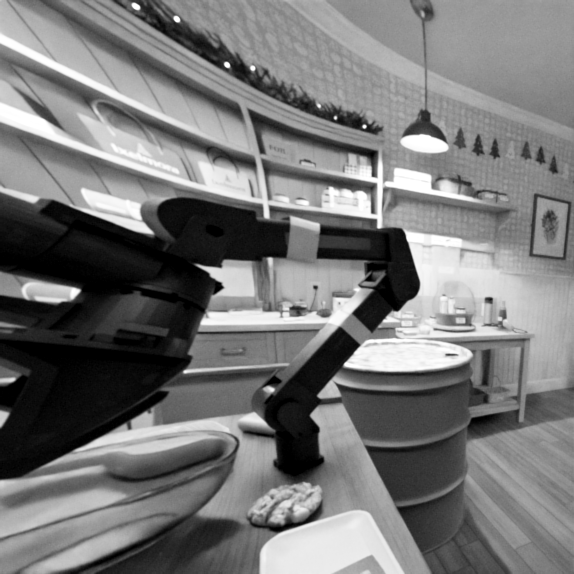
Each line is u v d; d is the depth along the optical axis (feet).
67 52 6.409
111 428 1.255
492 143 9.779
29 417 1.000
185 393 3.043
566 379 13.559
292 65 7.291
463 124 9.281
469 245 10.098
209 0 6.871
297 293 8.049
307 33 7.369
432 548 5.171
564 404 11.817
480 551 5.242
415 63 8.149
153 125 6.522
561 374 13.395
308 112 7.029
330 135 7.075
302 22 7.334
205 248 1.280
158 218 1.228
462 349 5.805
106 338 1.018
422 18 6.793
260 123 7.116
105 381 1.058
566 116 10.100
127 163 6.055
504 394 9.910
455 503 5.423
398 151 8.571
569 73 8.031
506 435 9.184
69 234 1.175
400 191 8.322
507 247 10.876
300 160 7.109
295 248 1.517
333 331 1.752
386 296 1.952
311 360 1.678
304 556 1.207
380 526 1.407
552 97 9.087
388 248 1.863
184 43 6.765
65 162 6.434
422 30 7.249
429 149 7.699
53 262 1.168
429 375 4.523
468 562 5.015
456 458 5.231
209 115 6.841
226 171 6.602
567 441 9.089
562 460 8.107
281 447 1.680
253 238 1.388
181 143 6.745
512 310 11.496
